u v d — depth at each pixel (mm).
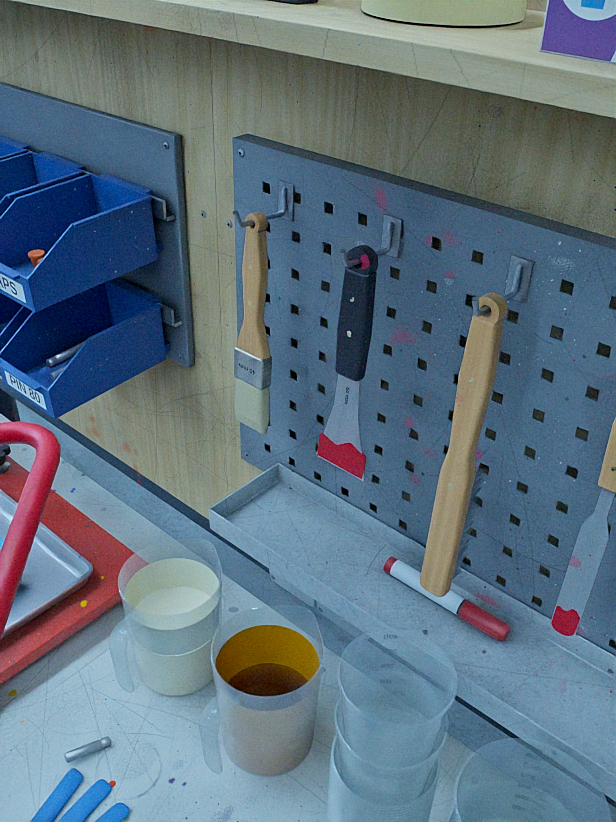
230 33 503
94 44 862
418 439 751
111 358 902
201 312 932
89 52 873
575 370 608
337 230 711
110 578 1025
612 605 677
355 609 740
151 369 1058
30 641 938
